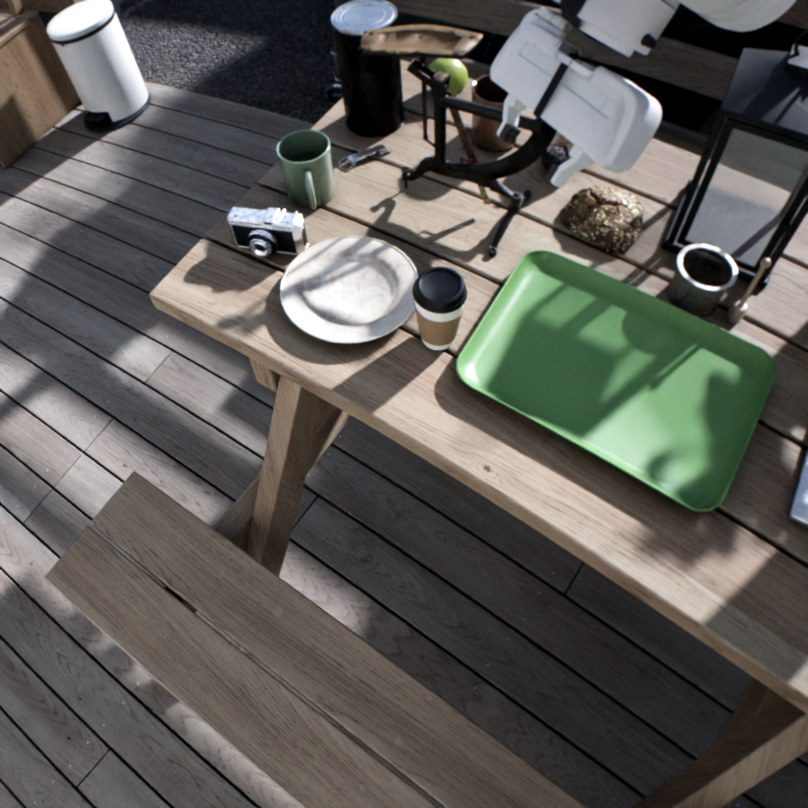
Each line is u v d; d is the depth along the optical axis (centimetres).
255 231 93.5
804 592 57.2
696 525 64.0
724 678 114.3
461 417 78.3
